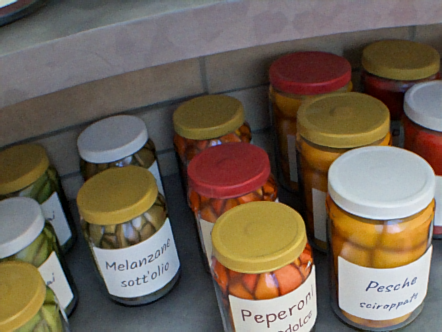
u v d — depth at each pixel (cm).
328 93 59.3
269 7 30.3
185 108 64.9
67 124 68.0
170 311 61.8
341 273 54.3
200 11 29.4
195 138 62.5
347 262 52.7
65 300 59.9
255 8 30.1
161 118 71.5
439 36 72.7
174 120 63.2
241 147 59.0
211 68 68.5
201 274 65.0
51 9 31.6
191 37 30.4
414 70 62.5
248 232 50.6
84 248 68.9
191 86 69.6
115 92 67.1
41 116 66.1
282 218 51.6
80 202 54.8
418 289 55.5
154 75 67.1
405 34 71.5
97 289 64.4
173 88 69.0
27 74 28.9
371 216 48.2
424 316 59.9
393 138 68.8
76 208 73.9
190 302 62.5
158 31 29.6
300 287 51.8
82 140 62.2
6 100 29.6
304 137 56.2
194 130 61.8
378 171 50.3
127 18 28.8
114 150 60.4
